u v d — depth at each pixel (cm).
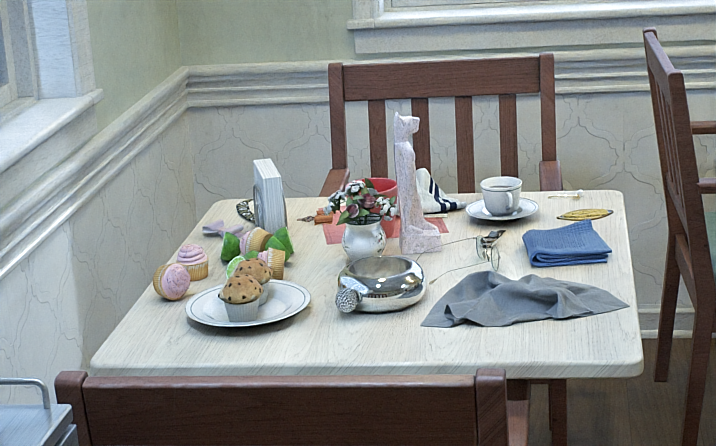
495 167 414.9
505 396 167.0
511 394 222.7
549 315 232.5
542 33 401.1
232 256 270.1
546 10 400.3
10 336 289.1
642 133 406.0
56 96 331.8
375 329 233.6
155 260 389.4
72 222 325.9
